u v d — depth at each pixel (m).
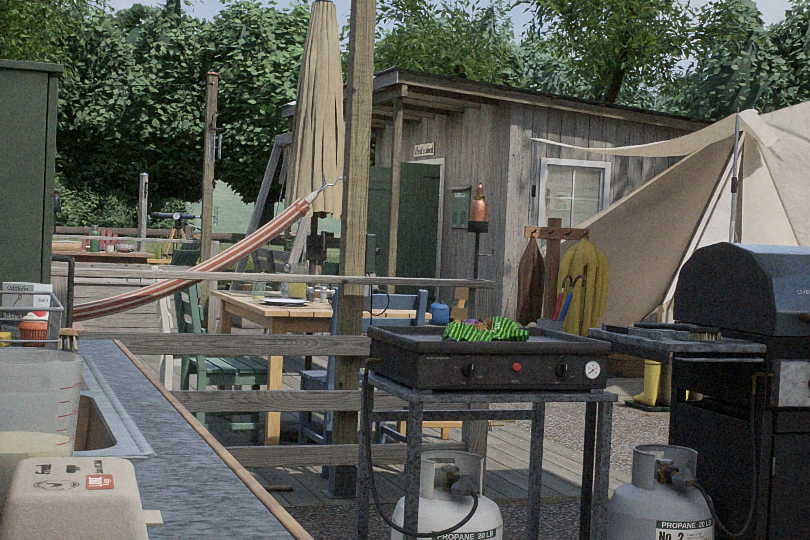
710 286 3.577
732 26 21.022
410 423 3.039
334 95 6.374
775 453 3.324
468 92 13.776
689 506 3.352
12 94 2.485
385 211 17.559
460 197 15.493
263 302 6.133
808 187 9.072
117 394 1.760
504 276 14.191
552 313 10.040
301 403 4.887
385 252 17.565
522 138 14.206
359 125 5.025
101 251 12.806
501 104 14.401
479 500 3.264
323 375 5.668
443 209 16.132
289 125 18.556
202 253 11.070
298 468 5.621
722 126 7.914
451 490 3.201
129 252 12.618
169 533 1.002
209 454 1.346
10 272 2.500
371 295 5.061
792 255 3.448
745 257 3.415
